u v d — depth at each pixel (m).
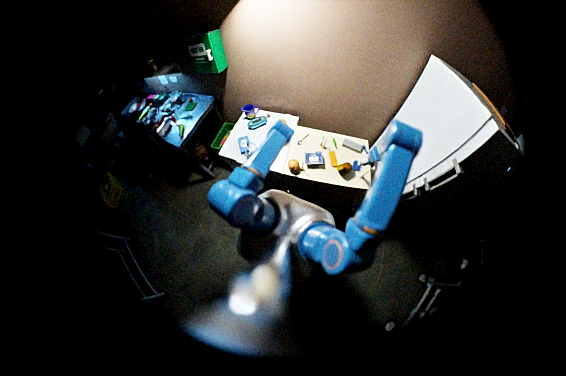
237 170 0.375
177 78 1.277
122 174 1.378
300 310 0.702
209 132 1.951
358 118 1.203
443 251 0.832
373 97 0.988
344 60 0.830
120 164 1.491
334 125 1.356
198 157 1.477
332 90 1.050
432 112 0.562
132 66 1.160
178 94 1.316
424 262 0.845
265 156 0.430
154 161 1.719
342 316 0.597
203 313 0.454
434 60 0.511
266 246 0.374
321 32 0.719
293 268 0.329
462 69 0.474
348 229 0.265
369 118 1.166
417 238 1.124
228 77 1.161
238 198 0.290
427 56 0.575
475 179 0.376
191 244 1.079
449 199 0.734
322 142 1.023
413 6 0.388
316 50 0.826
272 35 0.795
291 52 0.876
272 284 0.060
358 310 0.623
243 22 0.735
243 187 0.328
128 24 0.555
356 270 0.201
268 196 0.498
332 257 0.235
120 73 1.345
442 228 1.094
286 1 0.594
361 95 1.009
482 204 0.602
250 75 1.104
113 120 1.298
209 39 0.735
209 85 1.288
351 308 0.663
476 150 0.242
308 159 0.884
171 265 0.792
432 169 0.506
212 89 1.328
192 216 1.318
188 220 1.272
